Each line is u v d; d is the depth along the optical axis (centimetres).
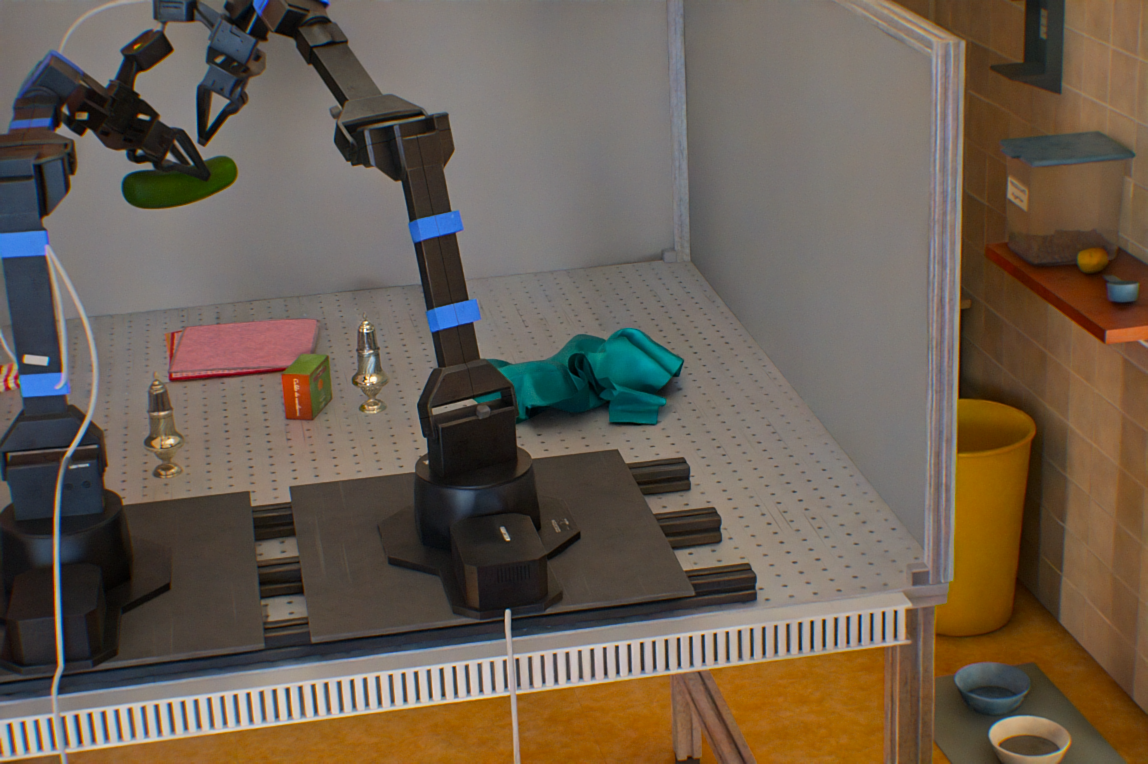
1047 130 371.7
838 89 236.4
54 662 199.5
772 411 263.0
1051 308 379.0
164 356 292.6
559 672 208.7
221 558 221.5
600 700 372.8
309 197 310.0
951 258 204.2
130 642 204.6
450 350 217.3
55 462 211.4
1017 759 341.2
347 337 296.5
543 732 363.3
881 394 232.7
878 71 221.6
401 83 306.6
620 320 298.0
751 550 225.9
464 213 315.1
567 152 314.7
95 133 246.1
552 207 317.2
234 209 308.6
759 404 265.4
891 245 223.5
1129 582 360.1
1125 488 357.4
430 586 213.1
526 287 313.9
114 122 239.1
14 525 211.7
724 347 285.6
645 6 309.2
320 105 305.6
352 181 310.3
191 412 271.9
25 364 208.0
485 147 312.2
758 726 361.9
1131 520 356.5
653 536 221.7
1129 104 339.3
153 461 257.0
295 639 206.9
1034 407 391.9
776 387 270.7
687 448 253.1
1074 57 357.4
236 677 205.2
